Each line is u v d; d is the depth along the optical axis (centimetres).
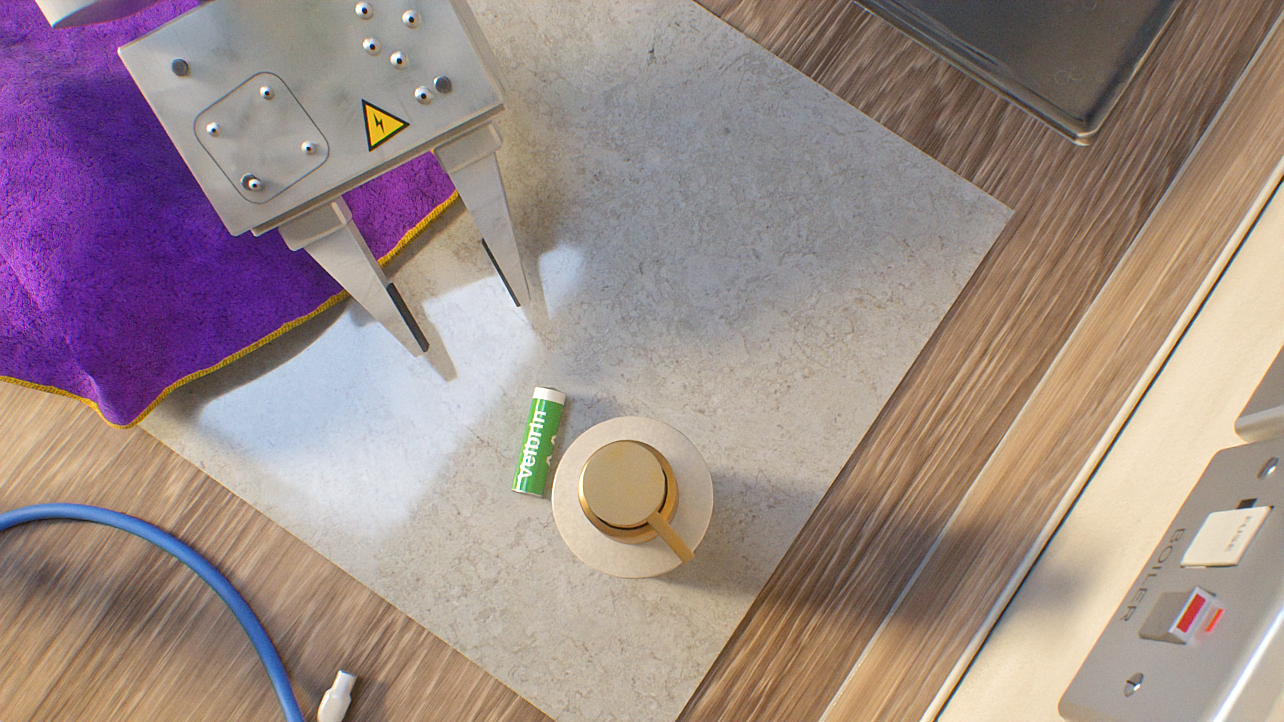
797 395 55.4
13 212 49.5
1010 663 40.9
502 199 49.8
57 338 51.9
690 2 57.9
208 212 53.0
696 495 40.2
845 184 56.7
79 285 49.5
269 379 55.5
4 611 54.4
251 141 46.0
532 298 56.0
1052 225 56.6
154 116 55.2
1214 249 47.2
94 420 55.5
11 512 54.3
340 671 53.2
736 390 55.4
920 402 55.6
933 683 45.1
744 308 55.9
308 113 45.8
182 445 55.1
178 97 45.2
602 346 55.7
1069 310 56.1
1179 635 26.6
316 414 55.3
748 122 57.1
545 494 54.8
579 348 55.7
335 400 55.4
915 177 56.7
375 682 54.0
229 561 54.7
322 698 53.9
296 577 54.6
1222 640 25.0
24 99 51.6
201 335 53.3
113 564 54.7
